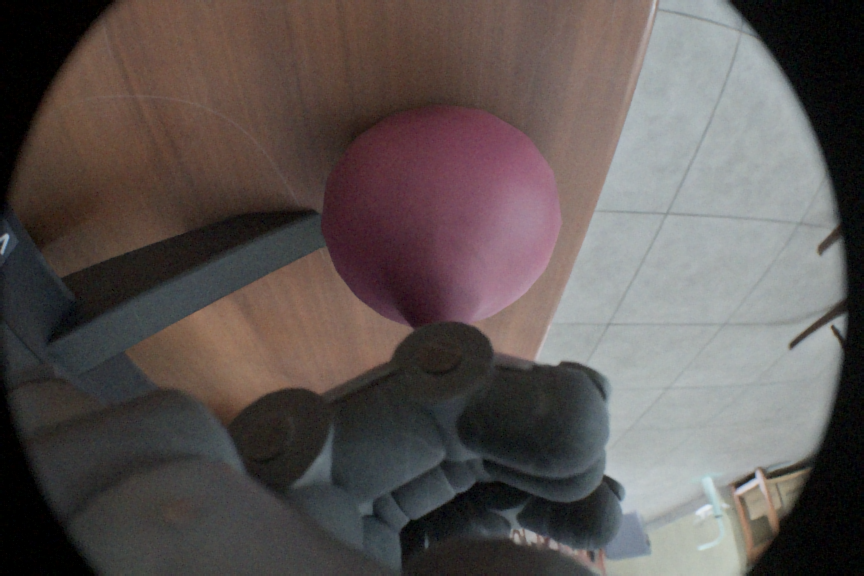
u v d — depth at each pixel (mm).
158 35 94
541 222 90
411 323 87
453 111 87
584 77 103
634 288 1092
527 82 105
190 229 148
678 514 3288
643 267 1029
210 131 117
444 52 100
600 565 3346
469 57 101
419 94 109
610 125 113
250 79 105
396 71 104
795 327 1215
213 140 120
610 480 69
